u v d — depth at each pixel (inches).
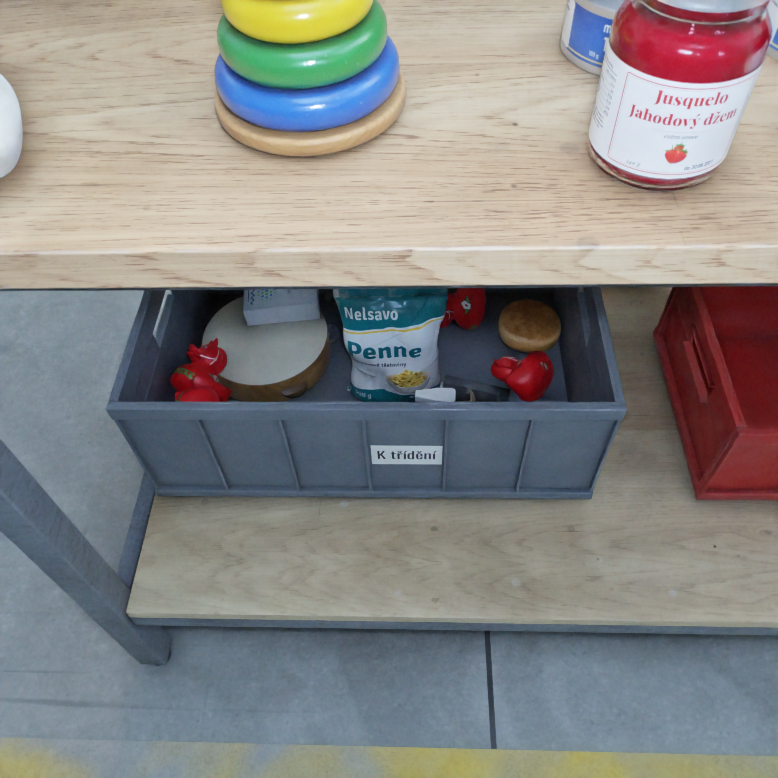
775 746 38.65
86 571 31.68
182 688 41.68
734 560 36.16
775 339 44.05
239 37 14.89
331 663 42.21
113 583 34.49
